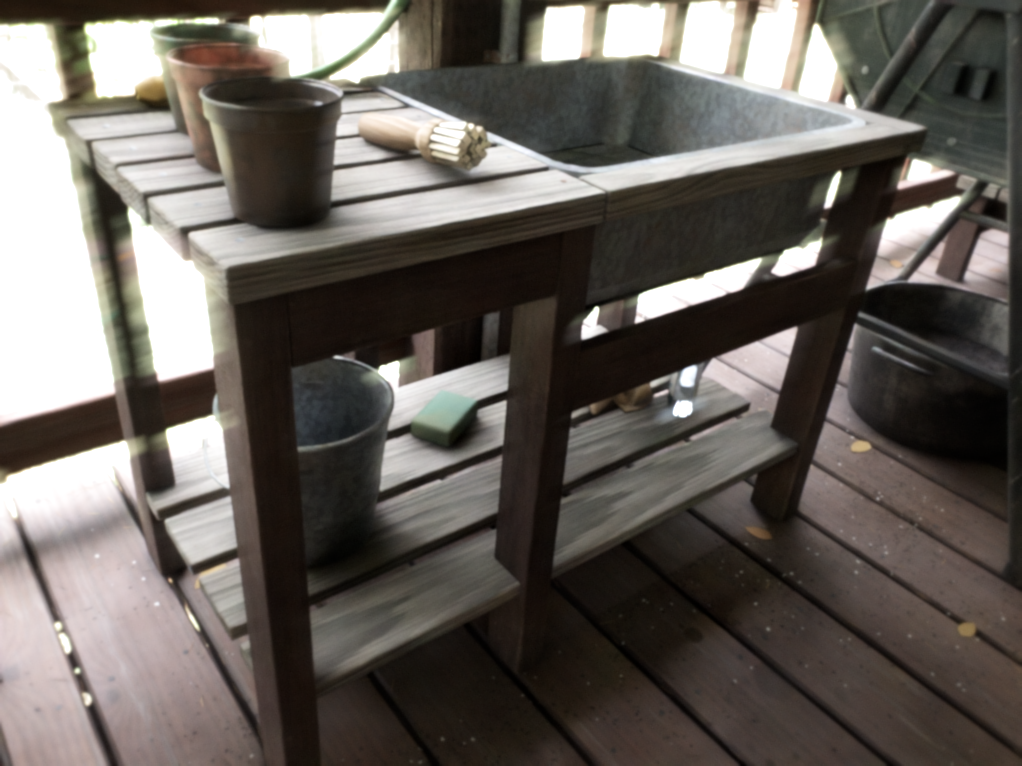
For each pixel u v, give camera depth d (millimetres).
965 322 1734
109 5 1009
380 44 9250
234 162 603
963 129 1217
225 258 579
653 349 930
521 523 957
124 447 2845
